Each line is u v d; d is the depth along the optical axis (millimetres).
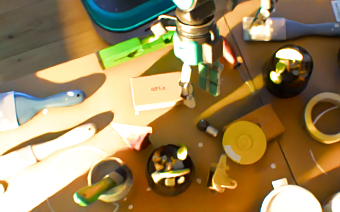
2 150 955
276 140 961
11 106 960
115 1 1600
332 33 1009
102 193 799
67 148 957
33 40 1845
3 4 1889
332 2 1045
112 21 1606
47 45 1839
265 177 941
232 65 991
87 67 1004
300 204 857
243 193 932
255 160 921
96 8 1594
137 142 881
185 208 925
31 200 928
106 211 923
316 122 971
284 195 862
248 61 1008
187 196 931
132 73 1000
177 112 977
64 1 1891
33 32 1855
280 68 875
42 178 940
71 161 950
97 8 1594
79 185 937
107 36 1744
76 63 1007
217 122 971
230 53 986
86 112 977
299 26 1013
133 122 971
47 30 1857
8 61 1822
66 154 953
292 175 947
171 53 1013
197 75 999
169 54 1012
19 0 1893
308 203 858
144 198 930
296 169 945
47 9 1882
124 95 987
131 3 1598
